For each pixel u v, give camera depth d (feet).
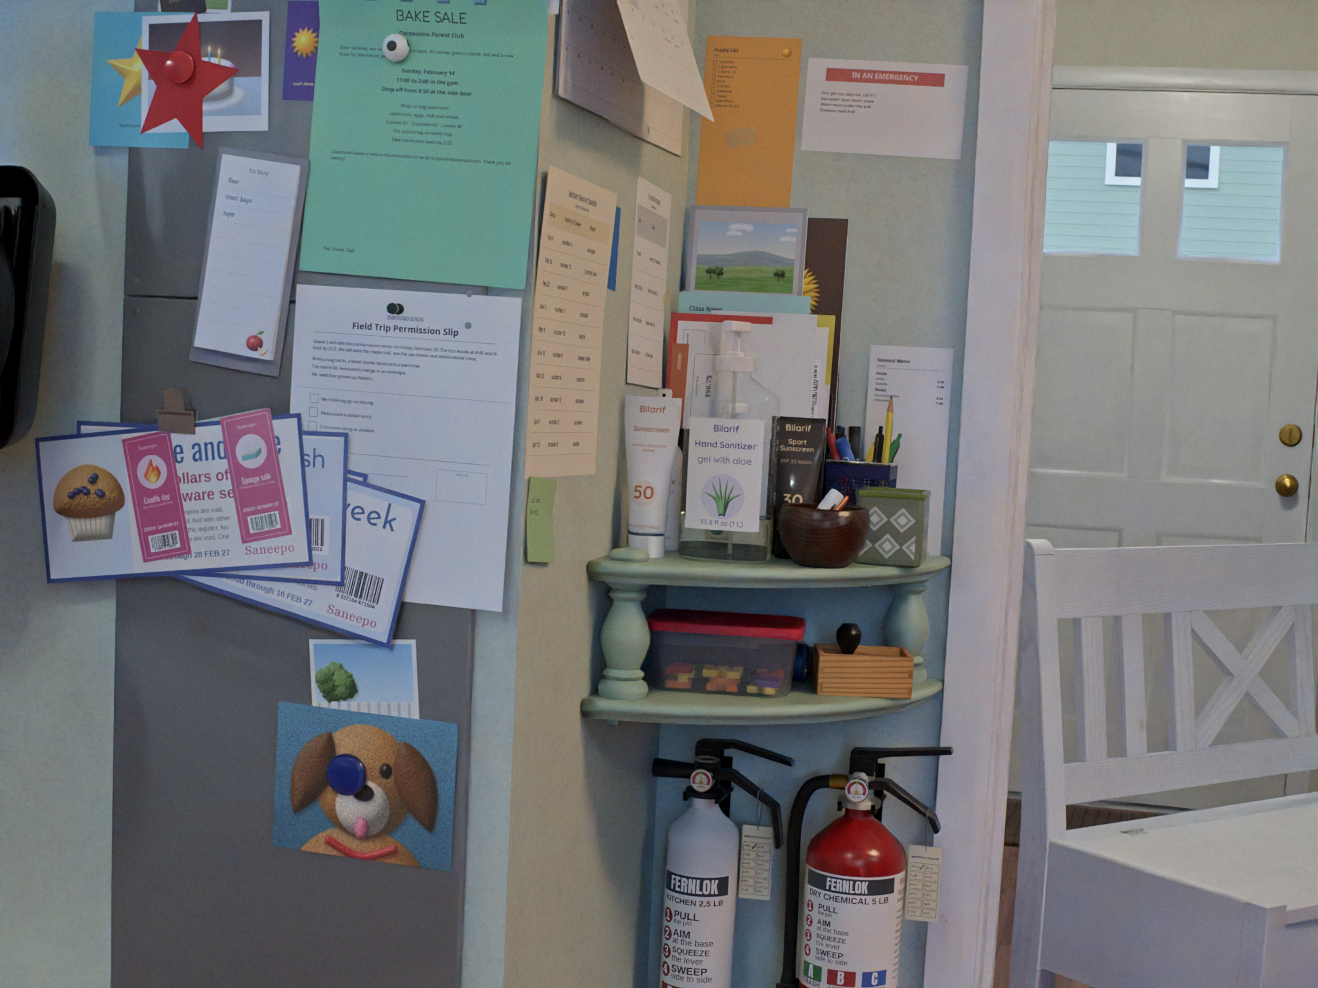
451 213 5.519
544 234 5.543
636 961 7.226
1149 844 10.019
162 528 5.799
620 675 6.302
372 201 5.578
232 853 5.849
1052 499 17.693
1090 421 17.564
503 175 5.471
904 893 7.127
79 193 5.872
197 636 5.827
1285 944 8.915
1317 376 17.098
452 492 5.578
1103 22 17.269
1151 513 17.470
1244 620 17.342
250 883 5.840
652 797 7.289
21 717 6.055
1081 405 17.575
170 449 5.781
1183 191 17.227
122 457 5.826
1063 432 17.635
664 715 6.241
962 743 6.978
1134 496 17.499
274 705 5.776
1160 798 17.624
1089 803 17.745
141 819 5.923
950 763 6.994
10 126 5.919
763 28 7.037
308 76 5.605
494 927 5.685
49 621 6.003
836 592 7.115
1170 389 17.377
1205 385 17.276
